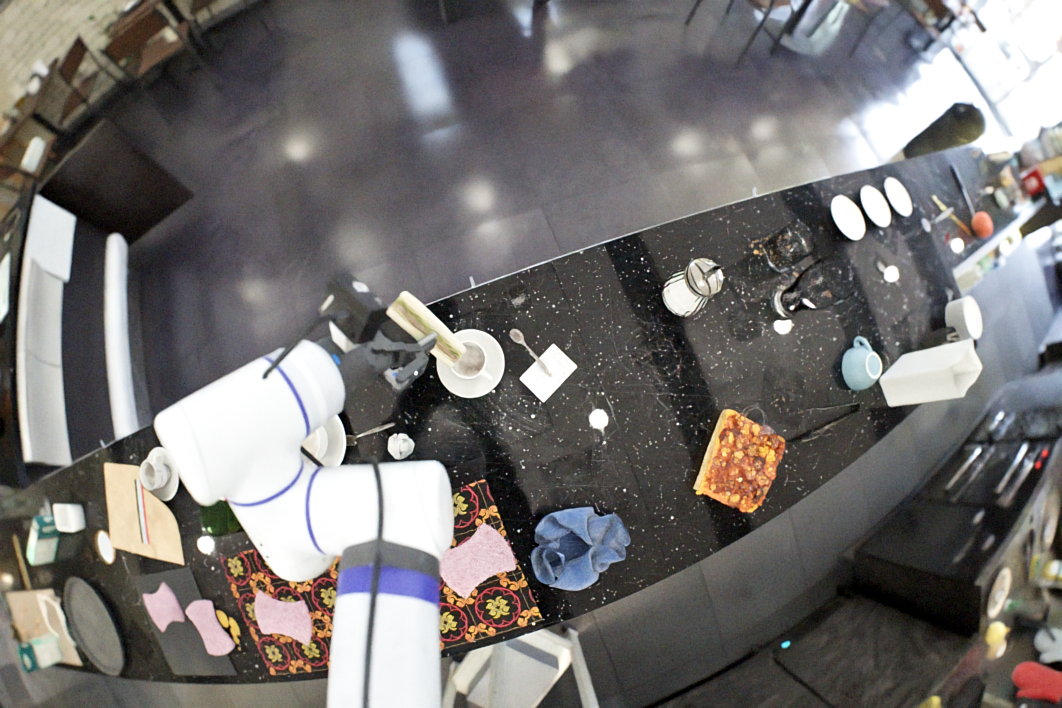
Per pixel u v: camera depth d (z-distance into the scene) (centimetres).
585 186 179.9
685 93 192.4
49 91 152.6
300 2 213.3
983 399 160.5
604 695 139.0
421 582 32.6
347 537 35.1
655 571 64.8
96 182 119.5
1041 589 56.0
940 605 81.4
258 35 207.4
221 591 62.8
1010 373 163.4
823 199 78.6
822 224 77.3
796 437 68.8
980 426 139.6
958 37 182.7
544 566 63.0
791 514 152.9
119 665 55.7
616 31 201.5
